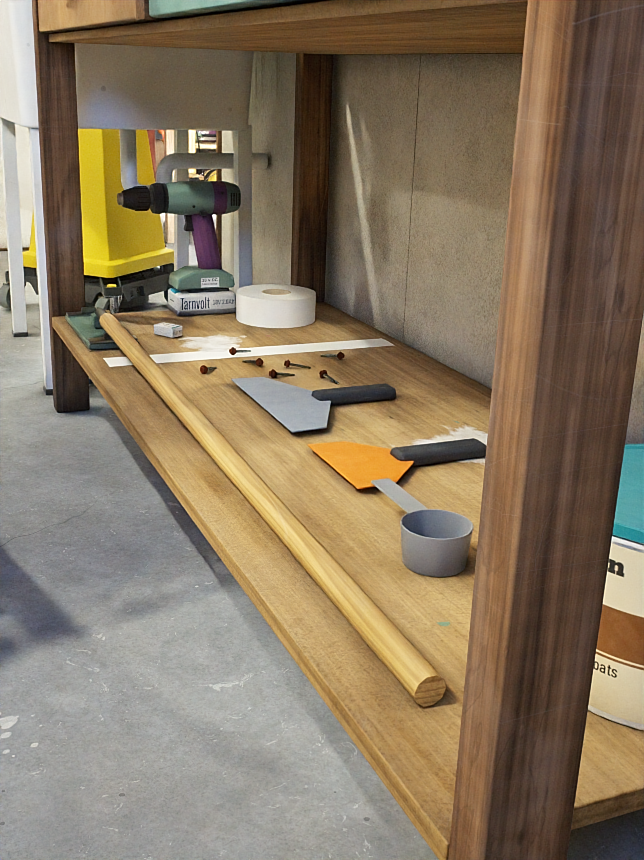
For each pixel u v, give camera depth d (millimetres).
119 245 2711
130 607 1273
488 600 554
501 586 540
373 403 1472
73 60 1784
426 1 590
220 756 1002
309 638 852
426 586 947
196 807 932
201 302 1955
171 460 1229
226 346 1743
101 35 1378
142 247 2803
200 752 1007
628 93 464
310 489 1158
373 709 760
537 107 470
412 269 1791
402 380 1589
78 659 1157
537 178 475
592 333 500
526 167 482
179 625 1236
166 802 937
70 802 932
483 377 1611
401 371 1637
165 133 3824
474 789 589
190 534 1479
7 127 2337
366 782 973
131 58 1935
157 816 919
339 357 1685
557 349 494
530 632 547
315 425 1338
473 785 590
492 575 547
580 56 449
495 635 551
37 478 1659
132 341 1575
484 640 562
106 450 1791
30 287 3077
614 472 534
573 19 443
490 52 1409
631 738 737
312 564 928
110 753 1001
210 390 1504
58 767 978
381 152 1855
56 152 1821
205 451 1262
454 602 920
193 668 1148
